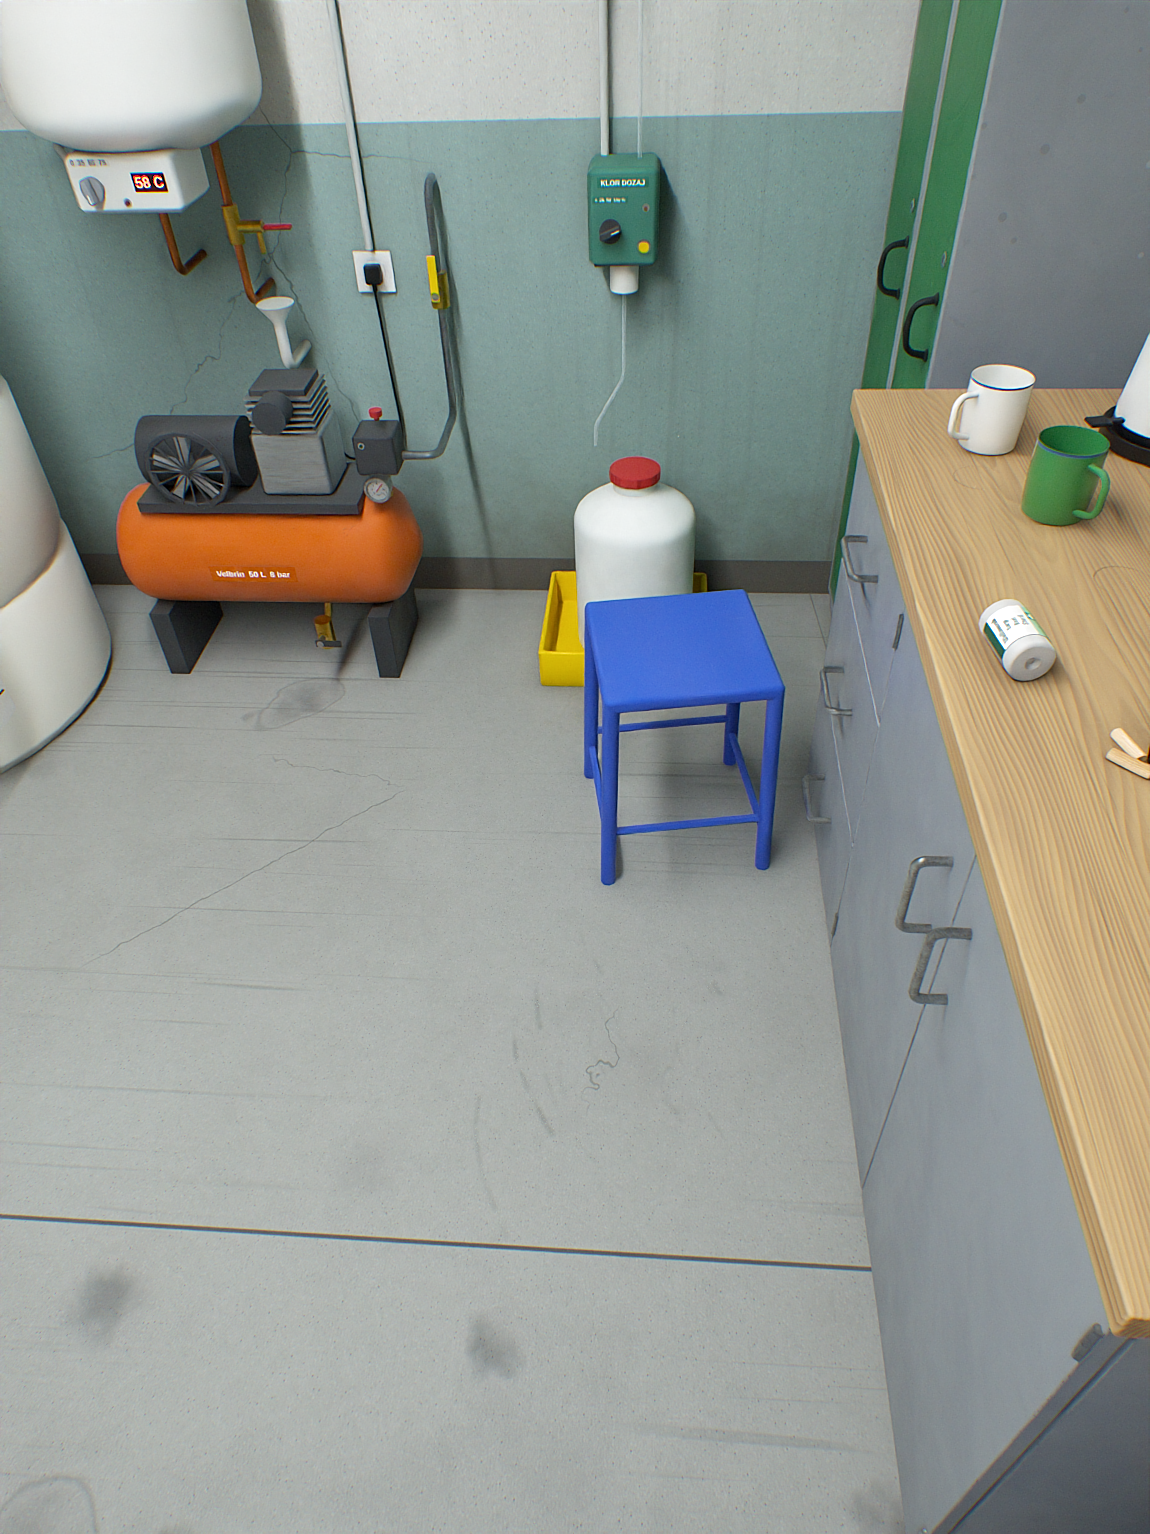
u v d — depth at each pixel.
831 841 1.789
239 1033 1.800
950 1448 1.018
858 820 1.565
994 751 0.974
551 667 2.449
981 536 1.258
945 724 1.030
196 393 2.490
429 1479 1.307
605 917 1.964
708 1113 1.662
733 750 2.165
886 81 1.965
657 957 1.891
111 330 2.400
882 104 1.991
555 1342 1.420
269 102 2.063
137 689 2.533
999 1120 0.901
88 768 2.325
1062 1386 0.757
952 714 1.016
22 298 2.365
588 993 1.838
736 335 2.306
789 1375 1.381
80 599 2.435
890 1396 1.266
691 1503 1.280
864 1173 1.450
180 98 1.720
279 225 2.084
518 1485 1.300
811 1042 1.751
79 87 1.672
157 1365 1.415
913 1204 1.181
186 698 2.501
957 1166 1.019
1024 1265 0.833
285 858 2.102
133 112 1.703
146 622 2.747
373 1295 1.473
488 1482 1.303
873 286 2.215
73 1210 1.578
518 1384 1.383
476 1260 1.504
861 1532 1.253
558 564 2.742
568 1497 1.289
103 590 2.870
